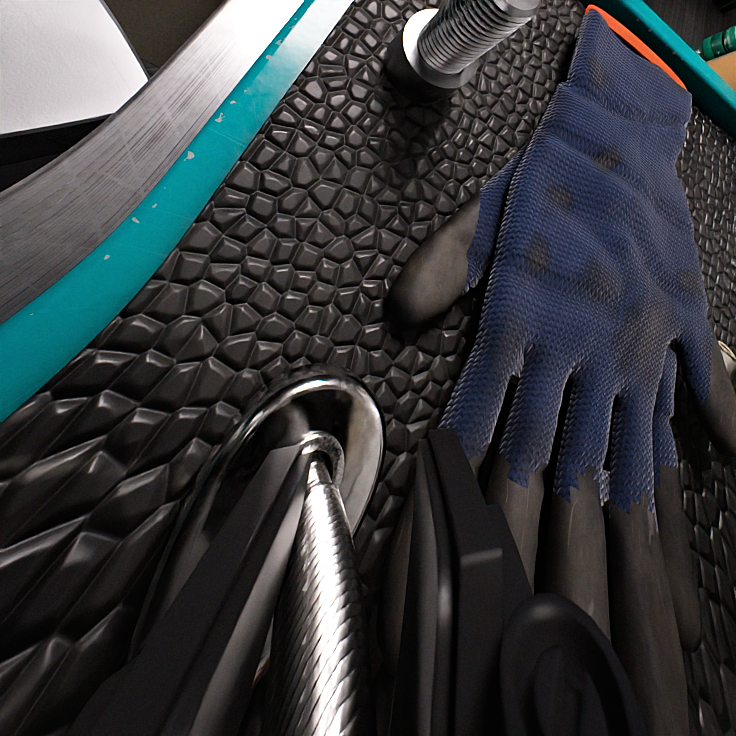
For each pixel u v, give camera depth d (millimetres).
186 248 109
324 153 134
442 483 63
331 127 137
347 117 140
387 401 126
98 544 98
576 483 132
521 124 181
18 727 95
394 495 122
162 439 101
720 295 227
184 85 150
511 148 175
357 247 132
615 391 147
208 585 53
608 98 185
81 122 200
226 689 56
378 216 138
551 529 128
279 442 96
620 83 192
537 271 141
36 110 195
